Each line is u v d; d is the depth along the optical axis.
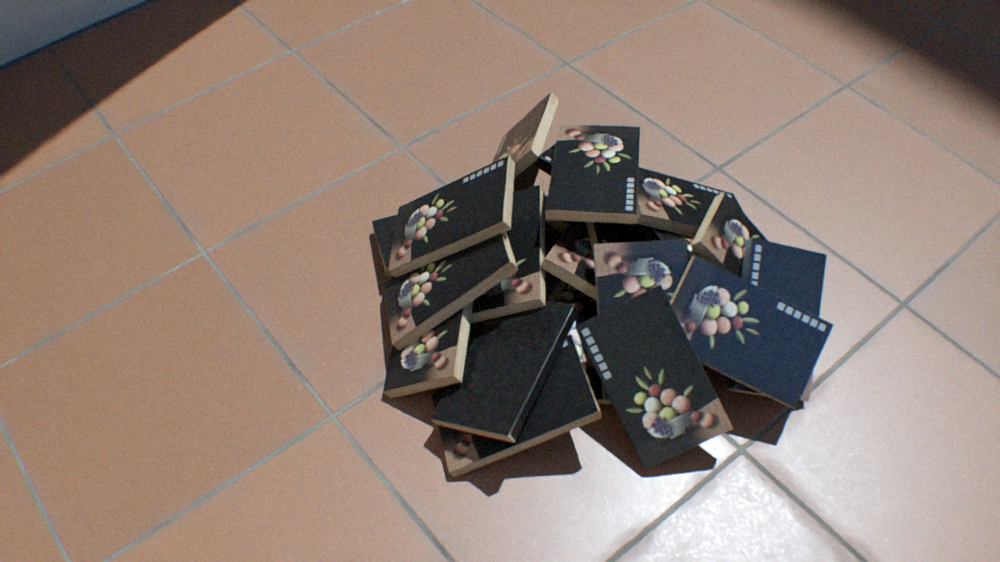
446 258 1.010
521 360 0.931
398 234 1.070
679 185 1.079
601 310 0.951
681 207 1.037
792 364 0.924
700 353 0.928
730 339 0.929
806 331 0.928
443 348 0.957
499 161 1.018
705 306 0.933
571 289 1.050
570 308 0.951
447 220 1.020
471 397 0.927
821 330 0.928
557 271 0.978
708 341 0.929
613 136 1.074
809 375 0.923
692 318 0.932
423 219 1.053
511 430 0.875
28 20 1.412
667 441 0.913
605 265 0.955
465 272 0.974
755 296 0.933
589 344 0.931
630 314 0.922
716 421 0.903
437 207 1.047
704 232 0.964
